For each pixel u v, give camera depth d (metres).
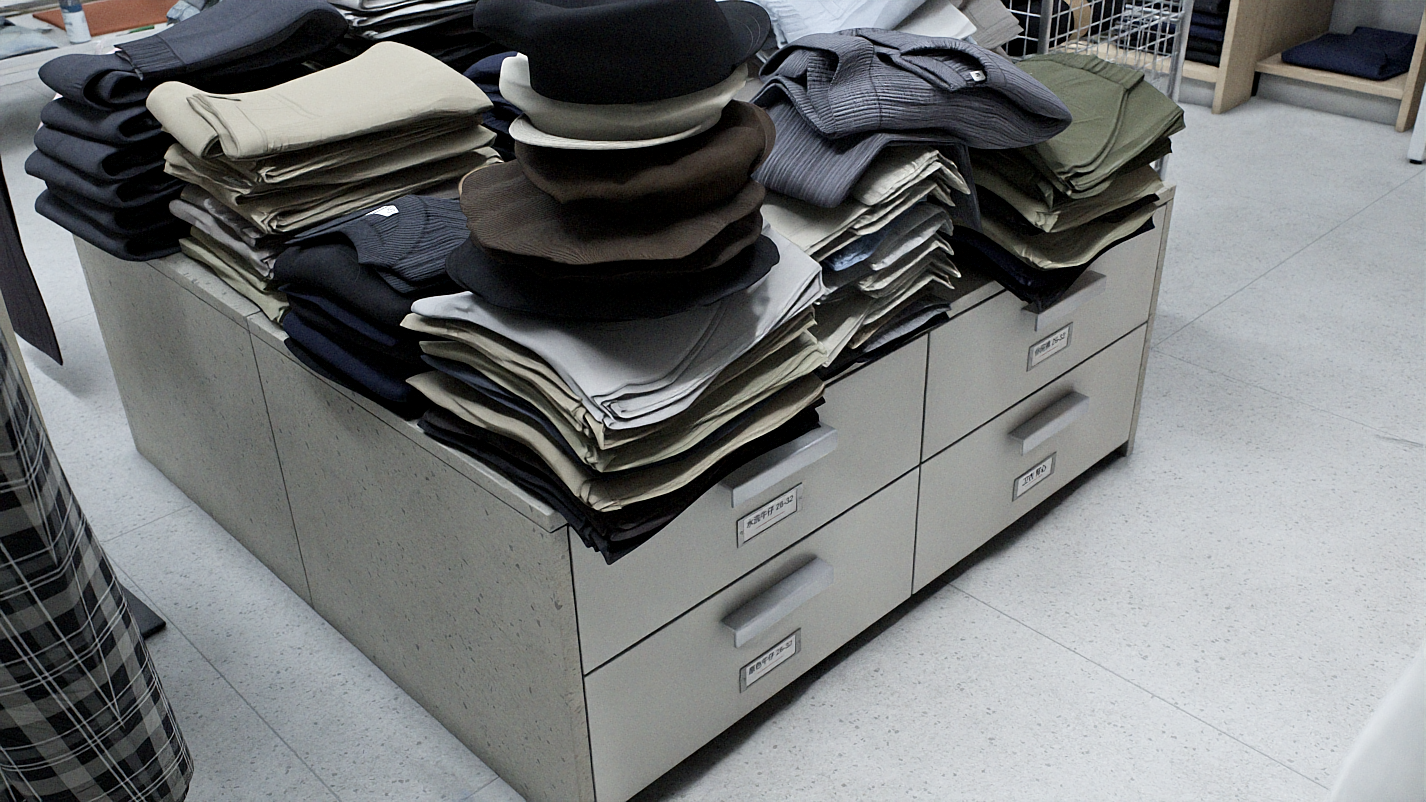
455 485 1.302
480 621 1.383
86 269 1.972
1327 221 2.834
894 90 1.326
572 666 1.283
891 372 1.495
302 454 1.589
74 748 0.749
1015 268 1.548
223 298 1.600
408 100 1.557
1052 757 1.514
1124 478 2.004
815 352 1.285
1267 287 2.563
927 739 1.544
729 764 1.519
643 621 1.337
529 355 1.152
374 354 1.362
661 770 1.456
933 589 1.785
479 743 1.518
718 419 1.214
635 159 1.122
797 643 1.559
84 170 1.656
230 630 1.752
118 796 0.787
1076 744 1.530
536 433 1.173
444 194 1.618
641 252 1.076
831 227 1.324
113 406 2.286
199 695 1.645
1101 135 1.593
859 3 1.720
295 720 1.601
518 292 1.141
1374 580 1.775
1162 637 1.687
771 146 1.235
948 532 1.730
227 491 1.870
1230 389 2.227
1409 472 1.996
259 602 1.802
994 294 1.603
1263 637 1.682
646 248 1.083
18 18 3.792
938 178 1.421
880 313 1.394
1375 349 2.334
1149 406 2.186
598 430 1.097
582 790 1.367
